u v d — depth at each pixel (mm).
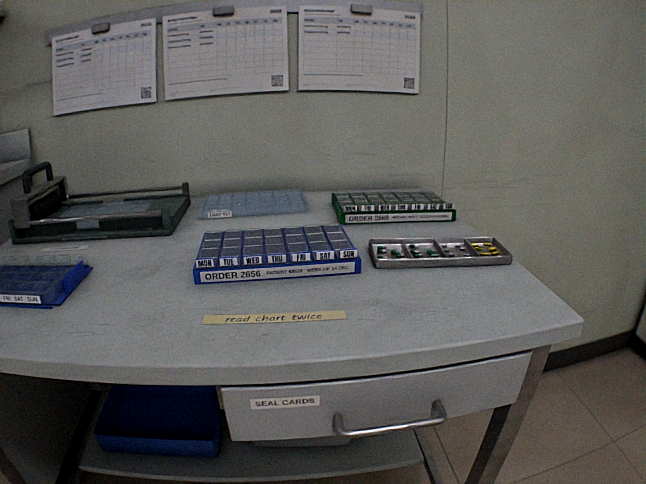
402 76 929
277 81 902
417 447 913
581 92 994
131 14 792
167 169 950
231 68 877
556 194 1105
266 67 886
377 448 920
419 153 1013
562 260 1198
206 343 422
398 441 938
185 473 823
